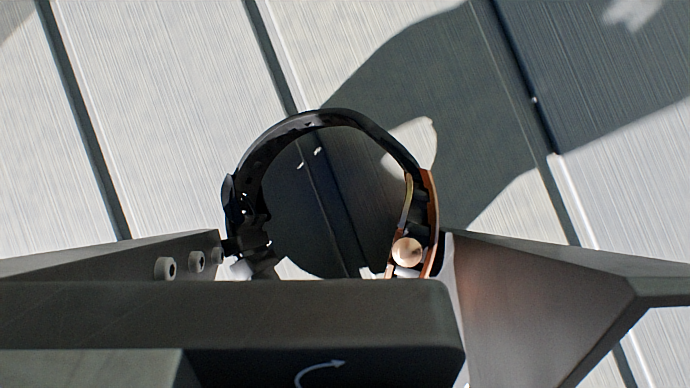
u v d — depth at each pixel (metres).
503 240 0.088
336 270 0.159
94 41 0.168
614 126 0.152
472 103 0.156
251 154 0.139
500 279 0.077
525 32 0.155
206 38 0.164
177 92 0.165
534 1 0.155
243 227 0.141
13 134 0.169
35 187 0.168
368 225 0.158
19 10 0.170
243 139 0.162
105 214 0.166
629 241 0.151
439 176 0.157
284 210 0.161
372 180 0.158
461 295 0.101
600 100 0.153
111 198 0.168
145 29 0.166
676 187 0.150
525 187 0.154
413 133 0.158
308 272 0.159
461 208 0.156
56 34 0.171
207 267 0.125
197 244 0.116
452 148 0.156
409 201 0.118
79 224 0.167
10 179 0.169
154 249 0.087
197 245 0.116
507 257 0.074
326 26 0.161
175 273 0.092
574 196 0.154
